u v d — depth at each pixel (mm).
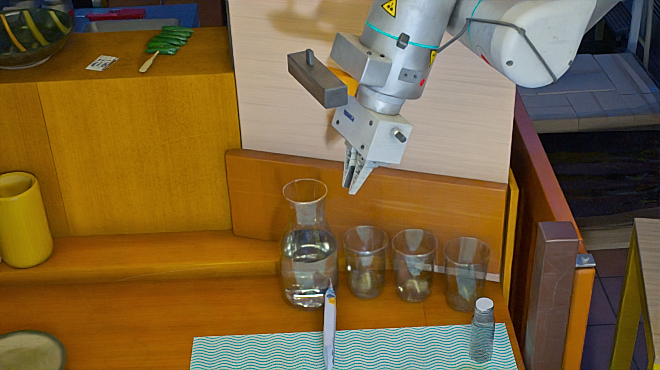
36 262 1547
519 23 1038
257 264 1548
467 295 1499
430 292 1508
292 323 1457
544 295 1264
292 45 1405
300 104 1457
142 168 1552
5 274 1544
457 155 1423
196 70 1475
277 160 1499
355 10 1344
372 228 1514
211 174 1562
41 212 1525
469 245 1478
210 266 1548
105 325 1467
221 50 1534
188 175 1562
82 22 2177
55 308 1505
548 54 1062
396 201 1472
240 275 1560
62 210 1592
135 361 1397
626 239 2801
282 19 1387
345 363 1378
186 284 1546
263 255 1559
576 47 1071
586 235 2825
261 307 1491
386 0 1133
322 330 1441
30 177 1526
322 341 1419
